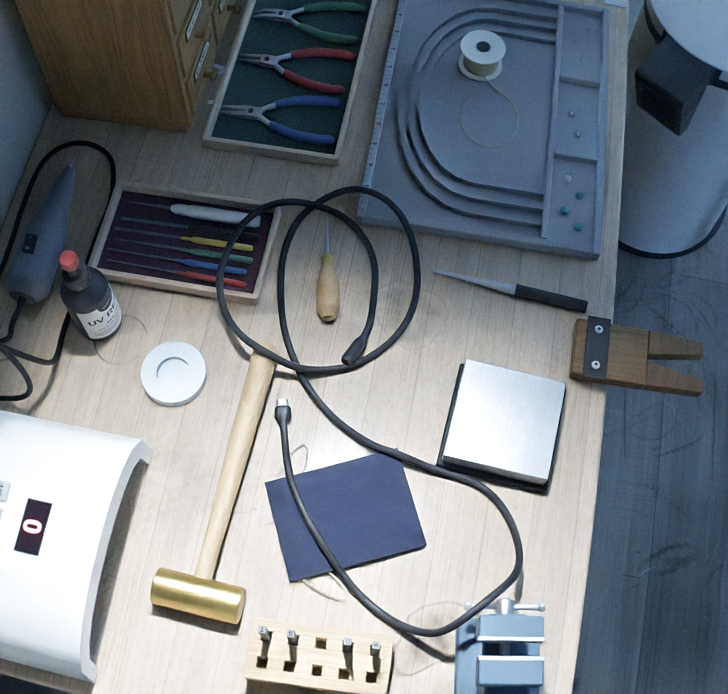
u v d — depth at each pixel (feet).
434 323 3.000
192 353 2.922
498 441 2.749
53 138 3.290
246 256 3.074
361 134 3.288
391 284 3.055
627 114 5.558
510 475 2.750
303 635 2.522
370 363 2.946
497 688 2.351
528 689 2.352
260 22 3.477
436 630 2.505
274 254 3.098
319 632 2.525
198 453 2.829
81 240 3.120
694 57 4.745
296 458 2.824
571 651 2.593
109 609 2.627
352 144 3.271
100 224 3.123
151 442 2.842
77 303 2.755
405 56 3.411
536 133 3.275
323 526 2.695
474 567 2.694
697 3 4.850
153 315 3.010
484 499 2.774
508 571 2.688
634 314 6.290
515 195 3.172
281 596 2.660
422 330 2.991
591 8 3.484
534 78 3.375
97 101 3.178
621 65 3.428
